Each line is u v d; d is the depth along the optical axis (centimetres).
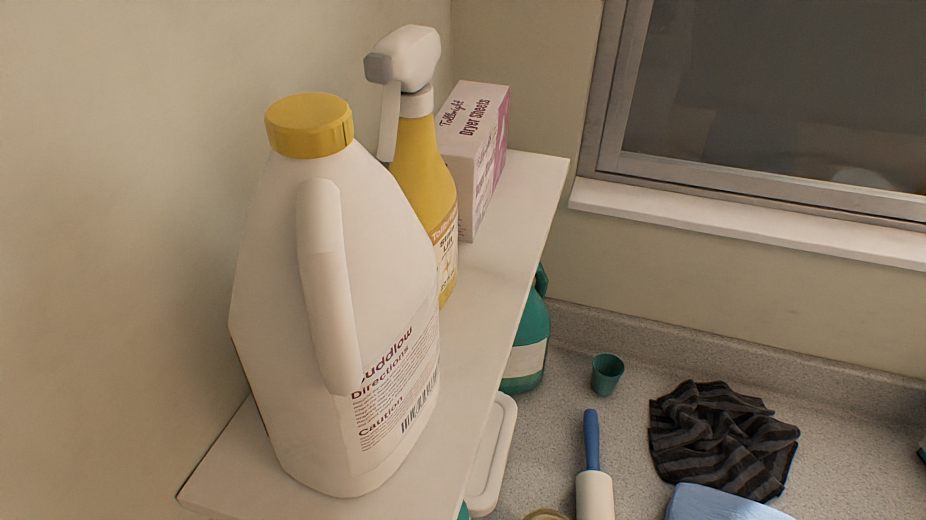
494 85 70.2
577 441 97.6
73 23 28.0
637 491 91.2
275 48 43.5
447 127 62.2
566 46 79.3
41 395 30.4
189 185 37.6
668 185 93.8
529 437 98.1
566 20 77.2
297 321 31.2
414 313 36.8
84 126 29.6
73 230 30.2
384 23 60.8
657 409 102.1
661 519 87.9
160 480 41.0
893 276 86.2
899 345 93.3
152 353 37.5
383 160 42.6
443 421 47.4
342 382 30.5
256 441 46.0
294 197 29.5
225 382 46.1
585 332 109.6
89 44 29.0
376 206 31.7
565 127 86.8
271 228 30.1
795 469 94.3
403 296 35.0
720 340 101.6
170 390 40.0
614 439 98.0
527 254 63.4
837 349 97.4
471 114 64.5
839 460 95.6
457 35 83.0
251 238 31.0
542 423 100.2
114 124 31.3
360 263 31.3
